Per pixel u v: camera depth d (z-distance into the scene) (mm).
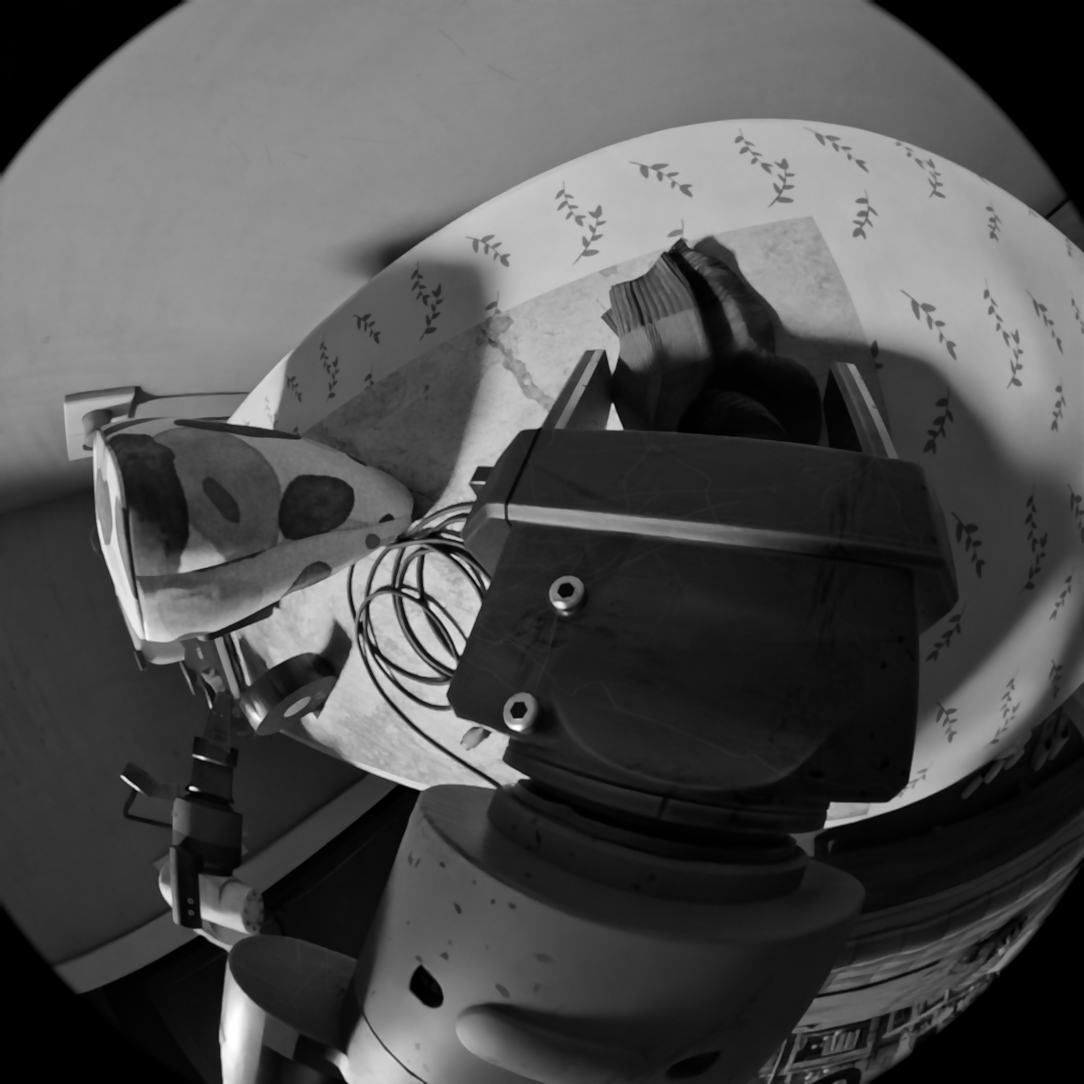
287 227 172
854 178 76
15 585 231
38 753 194
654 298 116
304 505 145
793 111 103
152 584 102
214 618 125
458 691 64
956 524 96
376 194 176
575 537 74
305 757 666
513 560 75
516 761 58
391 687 266
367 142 128
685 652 56
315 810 641
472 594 210
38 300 69
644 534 69
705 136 100
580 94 119
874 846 719
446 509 201
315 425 245
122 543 94
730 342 109
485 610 72
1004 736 80
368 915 1038
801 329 113
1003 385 69
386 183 168
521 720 55
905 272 82
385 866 1342
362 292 202
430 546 206
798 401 111
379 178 162
